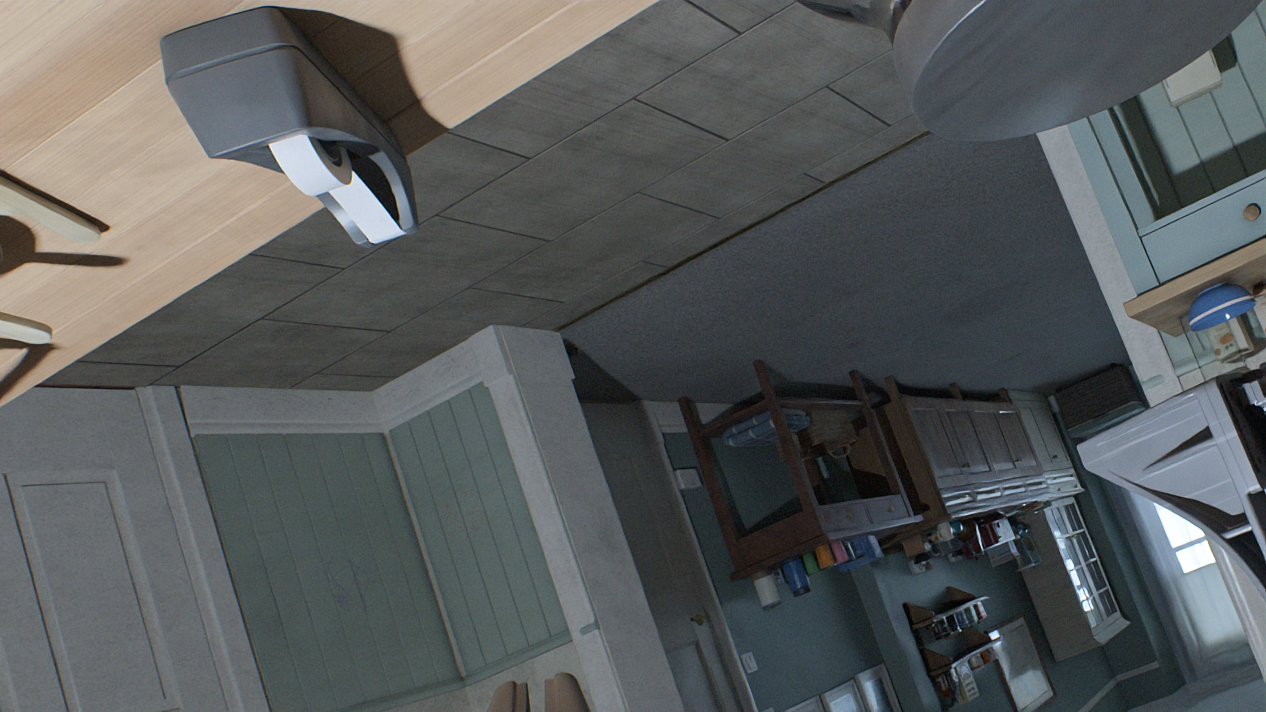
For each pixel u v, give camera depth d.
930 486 6.509
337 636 3.264
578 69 2.407
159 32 0.560
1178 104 2.692
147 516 2.923
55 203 0.656
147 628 2.826
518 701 0.119
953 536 6.552
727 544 5.186
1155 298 2.353
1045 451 9.099
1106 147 2.914
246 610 3.053
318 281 2.863
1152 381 2.938
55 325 0.783
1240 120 2.894
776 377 5.623
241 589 3.062
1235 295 2.368
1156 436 0.506
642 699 3.494
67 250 0.704
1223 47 2.910
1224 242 2.348
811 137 3.162
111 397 2.963
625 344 4.250
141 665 2.771
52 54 0.547
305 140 0.604
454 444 3.630
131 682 2.736
